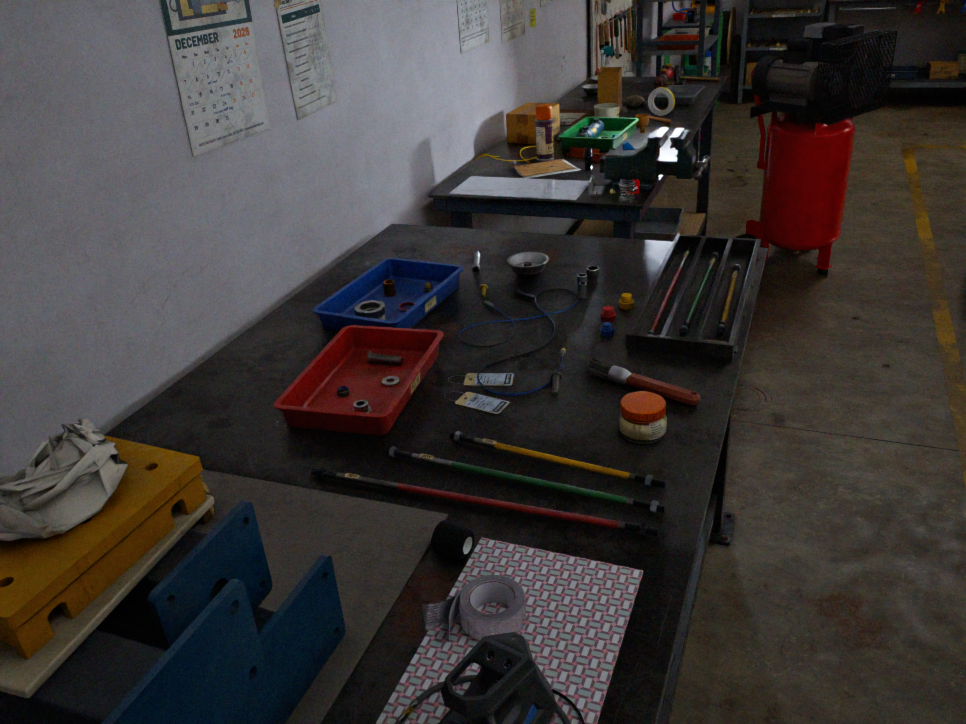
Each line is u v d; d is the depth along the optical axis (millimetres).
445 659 1073
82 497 892
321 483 1437
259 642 906
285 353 1886
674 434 1495
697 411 1556
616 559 1220
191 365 1933
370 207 2630
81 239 1600
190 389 1767
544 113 3095
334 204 2431
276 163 2148
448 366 1779
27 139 1466
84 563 840
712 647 2197
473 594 1129
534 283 2142
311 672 1049
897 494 2695
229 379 1795
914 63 7645
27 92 1456
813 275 4264
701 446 1456
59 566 825
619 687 1021
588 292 2069
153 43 1713
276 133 2133
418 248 2428
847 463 2857
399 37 2679
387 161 2699
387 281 2126
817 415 3130
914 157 5957
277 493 1413
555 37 4180
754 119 7286
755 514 2656
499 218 3728
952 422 3030
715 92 4070
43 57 1477
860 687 2057
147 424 1652
